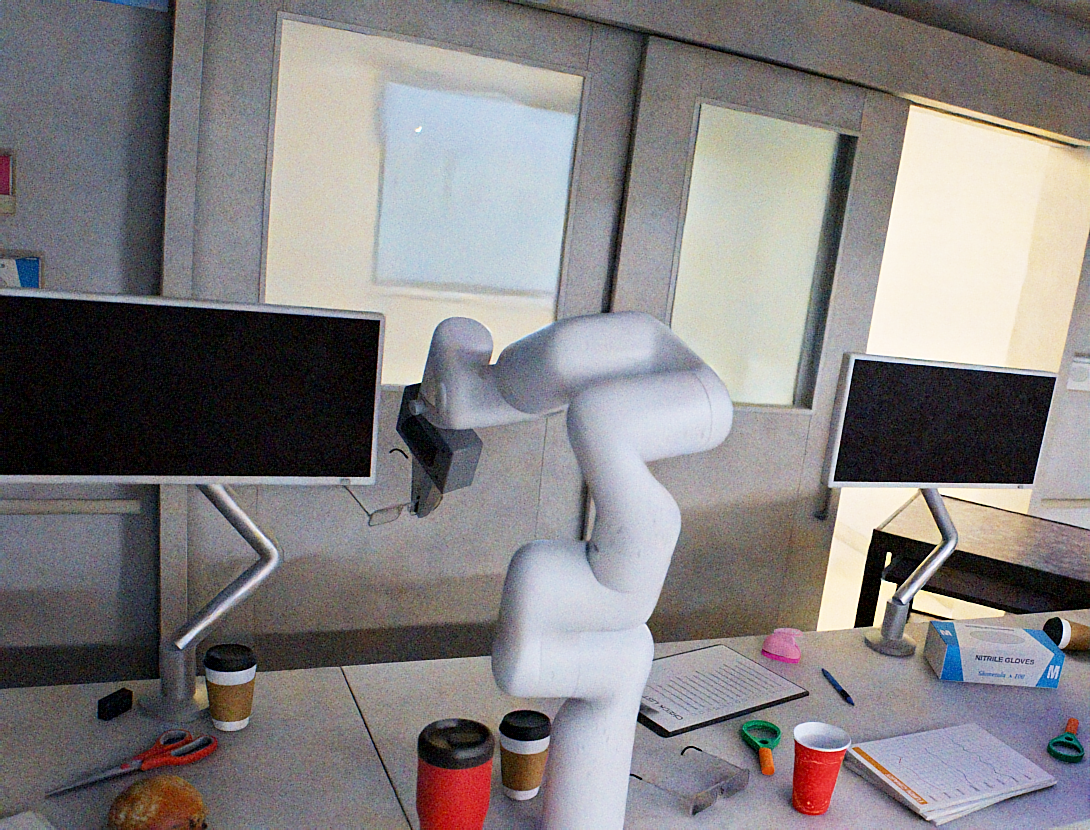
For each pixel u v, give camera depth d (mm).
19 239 2332
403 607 3081
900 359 1899
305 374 1383
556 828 1265
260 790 1322
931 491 2119
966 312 5548
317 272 2691
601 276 3090
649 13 2812
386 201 2727
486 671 1748
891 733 1799
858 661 2061
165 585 2610
